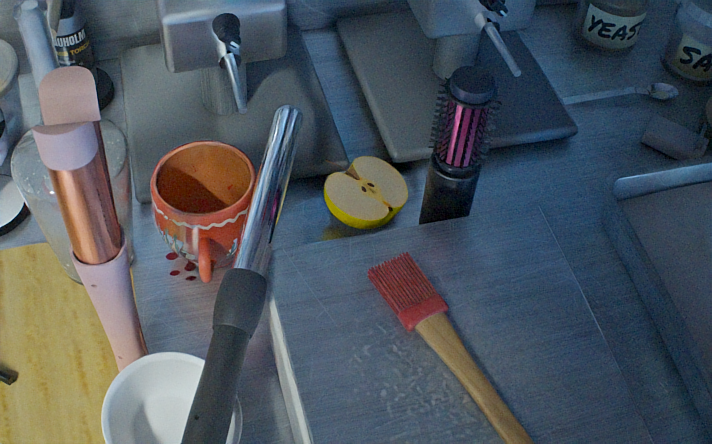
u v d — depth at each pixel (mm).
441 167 657
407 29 897
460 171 651
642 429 547
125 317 579
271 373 654
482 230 658
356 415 556
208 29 692
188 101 818
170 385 618
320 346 590
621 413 555
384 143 815
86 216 484
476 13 744
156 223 673
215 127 795
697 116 855
